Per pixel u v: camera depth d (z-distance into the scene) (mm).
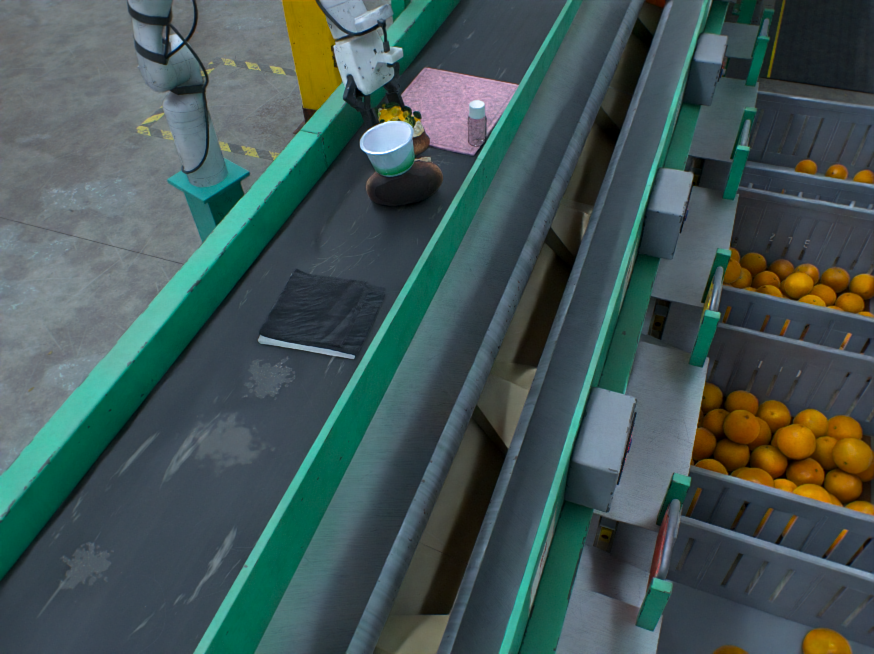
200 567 897
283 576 900
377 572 999
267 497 958
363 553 997
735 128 1840
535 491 1015
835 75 3144
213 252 1181
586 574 1218
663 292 1477
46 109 3266
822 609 1454
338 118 1444
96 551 917
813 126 2259
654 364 1357
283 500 867
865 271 1983
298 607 921
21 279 2531
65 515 953
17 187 2887
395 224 1318
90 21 3827
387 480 1054
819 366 1612
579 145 1598
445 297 1230
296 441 1015
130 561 906
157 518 944
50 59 3573
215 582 884
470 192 1273
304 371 1098
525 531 975
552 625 875
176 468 994
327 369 1099
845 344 1815
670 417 1278
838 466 1552
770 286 1860
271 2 3878
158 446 1019
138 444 1023
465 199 1254
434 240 1161
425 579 1165
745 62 2069
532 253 1395
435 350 1181
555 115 1580
